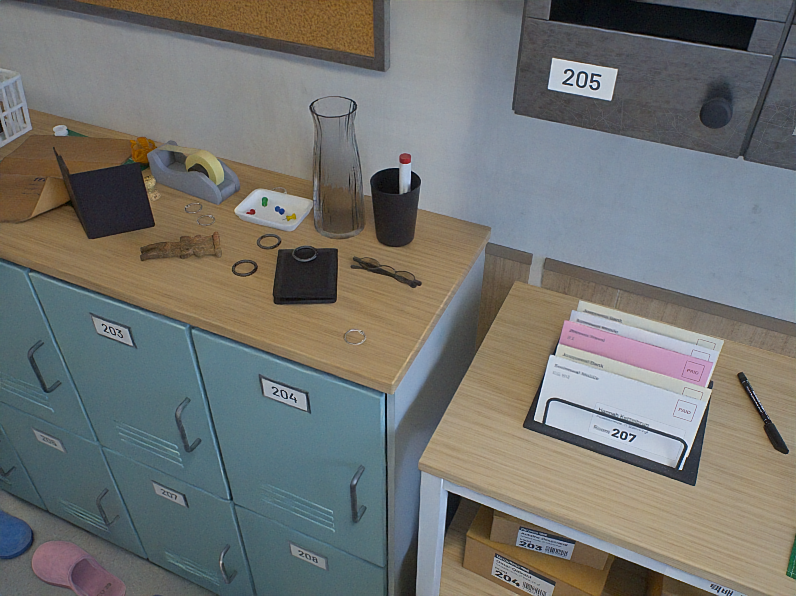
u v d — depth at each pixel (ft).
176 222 3.776
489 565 3.822
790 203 3.030
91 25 4.105
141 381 3.824
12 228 3.730
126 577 5.660
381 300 3.306
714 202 3.168
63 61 4.378
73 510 5.518
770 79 2.002
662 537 2.730
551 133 3.301
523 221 3.654
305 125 3.880
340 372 3.012
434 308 3.265
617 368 2.976
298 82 3.731
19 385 4.527
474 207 3.731
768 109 2.014
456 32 3.205
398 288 3.371
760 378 3.355
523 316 3.677
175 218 3.804
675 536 2.734
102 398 4.144
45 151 4.288
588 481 2.920
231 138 4.168
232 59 3.824
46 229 3.724
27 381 4.447
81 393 4.223
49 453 5.017
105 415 4.263
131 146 4.153
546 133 3.311
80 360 3.977
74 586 5.463
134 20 3.868
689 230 3.298
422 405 3.540
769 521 2.784
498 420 3.160
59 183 3.739
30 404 4.642
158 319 3.394
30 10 4.239
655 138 2.199
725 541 2.718
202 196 3.915
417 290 3.361
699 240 3.306
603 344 3.124
